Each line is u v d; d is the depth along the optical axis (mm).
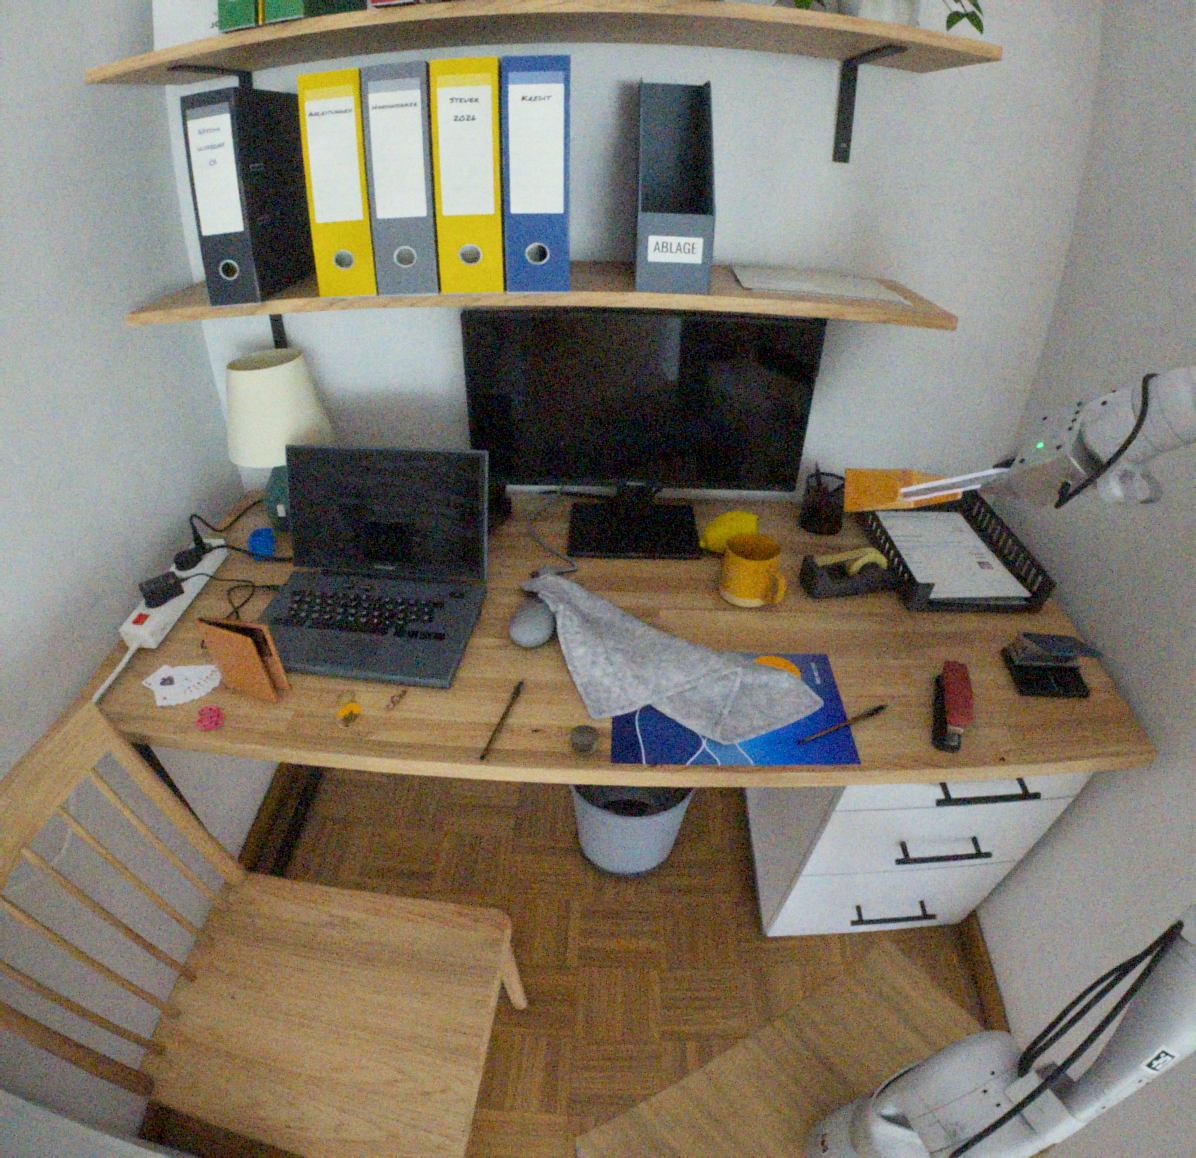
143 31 768
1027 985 986
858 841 1008
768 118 925
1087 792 948
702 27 707
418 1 636
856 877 1086
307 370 1096
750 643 983
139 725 810
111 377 919
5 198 625
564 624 959
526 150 733
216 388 1235
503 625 1011
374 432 1294
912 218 1005
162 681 879
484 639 984
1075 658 903
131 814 733
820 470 1311
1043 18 757
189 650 941
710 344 1018
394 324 1160
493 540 1205
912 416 1229
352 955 831
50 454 804
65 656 849
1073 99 836
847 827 981
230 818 1308
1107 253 895
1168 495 811
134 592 1020
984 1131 279
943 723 834
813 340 1007
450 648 941
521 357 1037
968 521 1285
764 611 1046
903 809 952
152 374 1025
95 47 681
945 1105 321
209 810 1229
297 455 1026
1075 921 905
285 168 870
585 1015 1144
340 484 1034
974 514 1318
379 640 951
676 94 892
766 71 878
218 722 826
